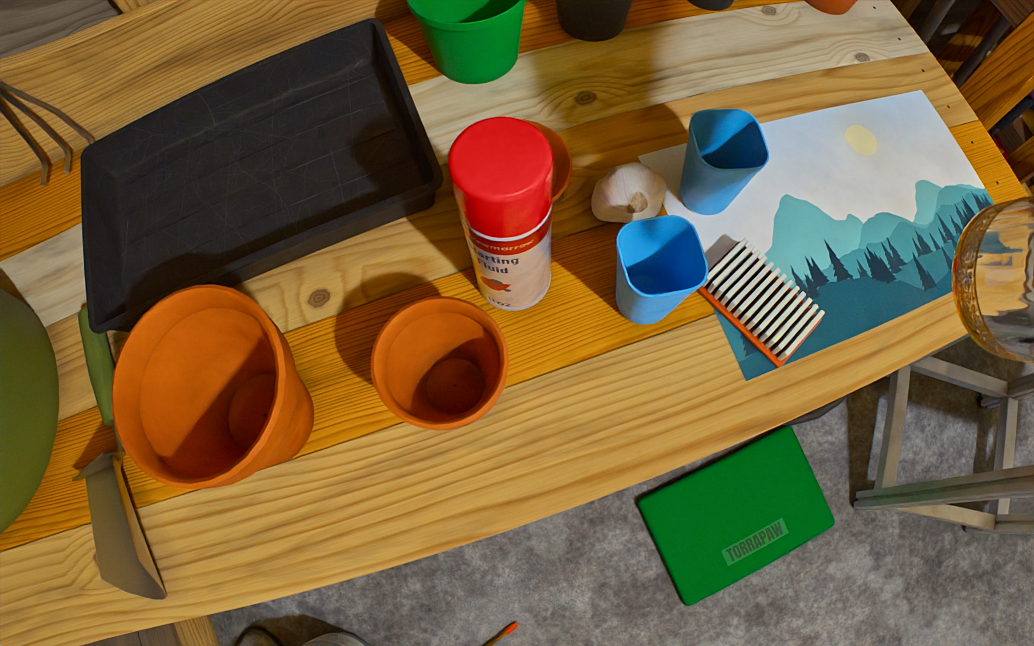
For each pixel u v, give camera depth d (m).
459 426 0.433
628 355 0.536
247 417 0.517
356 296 0.555
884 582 1.248
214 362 0.483
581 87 0.620
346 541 0.493
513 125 0.373
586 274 0.558
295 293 0.558
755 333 0.527
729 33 0.645
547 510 0.499
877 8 0.668
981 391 1.263
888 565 1.259
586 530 1.311
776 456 1.313
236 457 0.480
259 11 0.568
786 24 0.652
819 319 0.535
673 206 0.576
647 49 0.636
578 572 1.282
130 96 0.590
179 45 0.560
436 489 0.505
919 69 0.637
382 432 0.519
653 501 1.293
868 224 0.570
